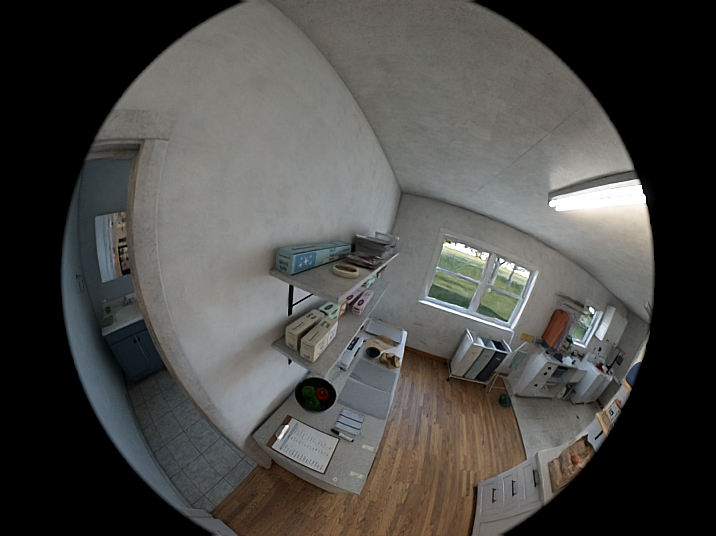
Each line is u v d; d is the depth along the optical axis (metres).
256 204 0.369
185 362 0.237
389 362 1.271
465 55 0.129
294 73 0.231
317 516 0.355
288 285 0.613
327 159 0.561
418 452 1.067
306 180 0.509
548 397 1.345
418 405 1.696
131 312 0.717
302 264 0.524
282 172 0.403
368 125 0.725
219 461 0.523
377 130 0.781
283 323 0.644
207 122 0.153
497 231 1.876
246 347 0.464
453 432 1.270
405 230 2.380
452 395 1.855
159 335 0.177
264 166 0.340
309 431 0.626
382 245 1.000
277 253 0.485
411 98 0.433
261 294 0.488
